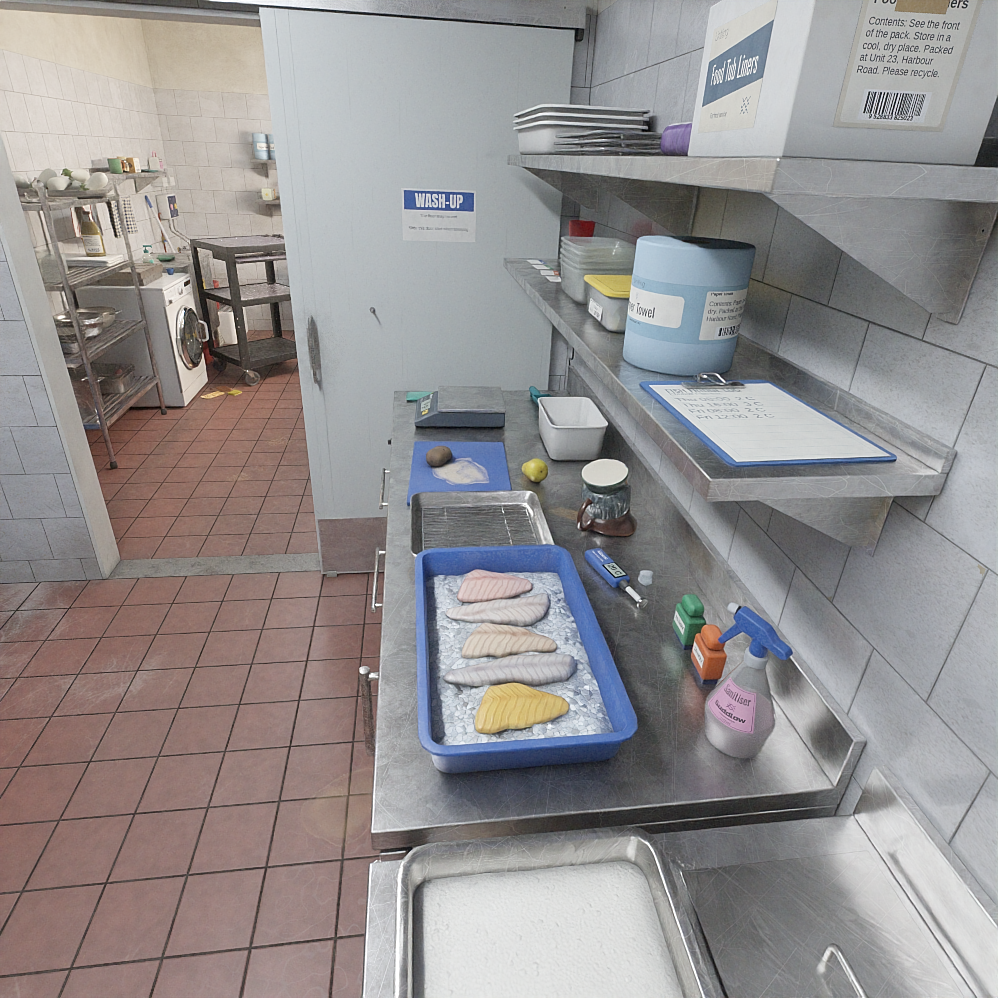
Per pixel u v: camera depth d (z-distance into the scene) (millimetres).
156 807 1864
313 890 1673
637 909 759
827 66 593
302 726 2147
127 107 5175
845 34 583
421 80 2082
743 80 711
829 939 760
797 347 1055
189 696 2244
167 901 1634
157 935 1563
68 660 2375
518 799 916
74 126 4341
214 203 6183
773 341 1125
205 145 5956
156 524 3245
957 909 739
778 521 1123
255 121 5920
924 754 810
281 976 1496
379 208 2240
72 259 3790
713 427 851
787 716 1072
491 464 1880
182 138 5907
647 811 919
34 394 2422
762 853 858
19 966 1493
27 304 2287
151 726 2122
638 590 1377
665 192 1400
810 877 826
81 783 1923
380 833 866
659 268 1015
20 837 1768
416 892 770
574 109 1577
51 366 2428
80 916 1594
